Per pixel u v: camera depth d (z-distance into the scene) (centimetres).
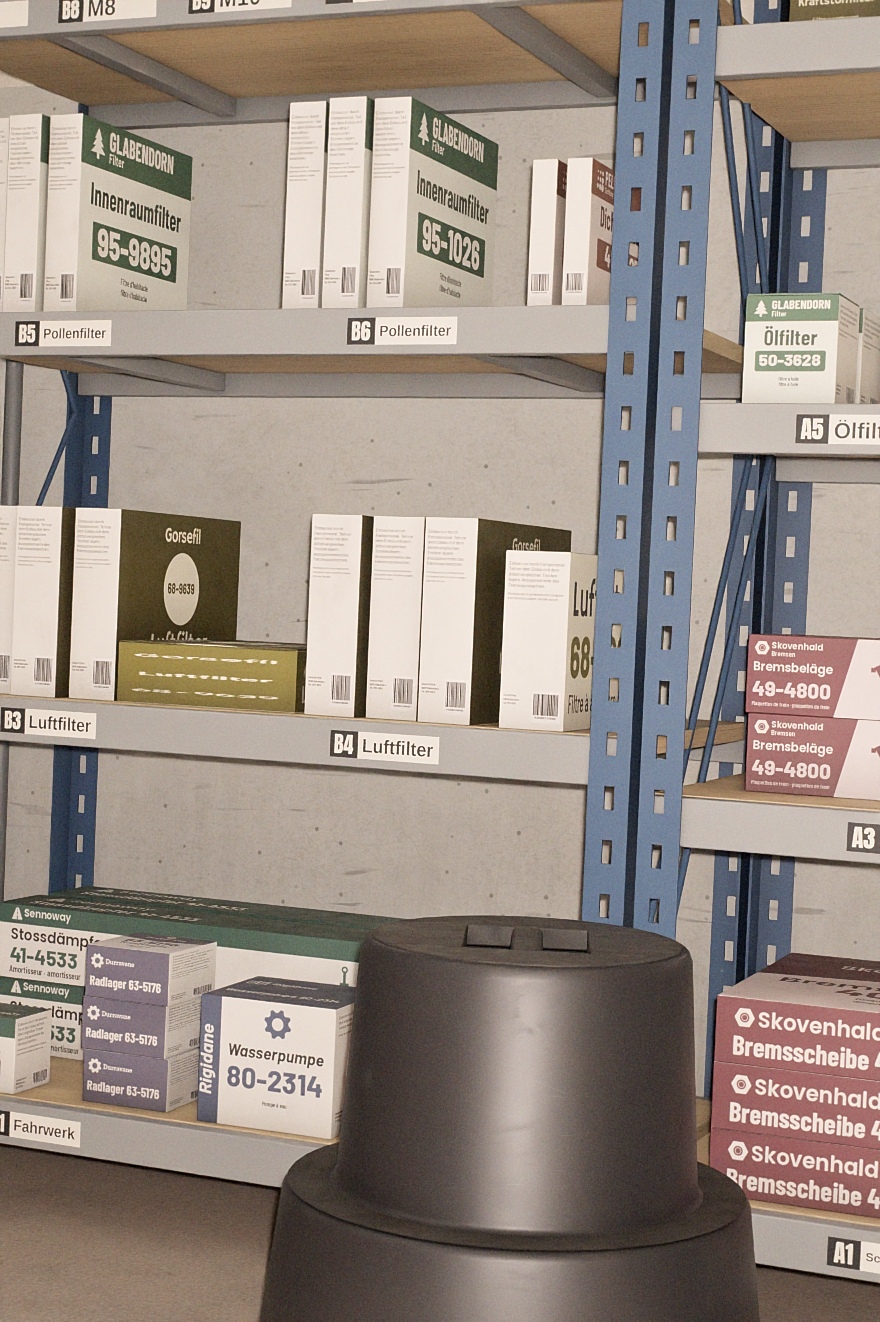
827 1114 202.4
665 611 203.4
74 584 233.3
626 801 205.0
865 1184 201.2
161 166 247.0
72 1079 243.1
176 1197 245.4
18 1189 245.9
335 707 220.4
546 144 256.5
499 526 219.5
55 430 282.6
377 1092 172.4
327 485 267.8
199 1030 236.2
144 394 273.4
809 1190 203.2
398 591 218.7
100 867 280.5
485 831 260.2
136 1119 226.6
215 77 257.5
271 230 270.4
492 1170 166.6
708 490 249.4
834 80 212.7
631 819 206.0
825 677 209.9
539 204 210.8
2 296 236.3
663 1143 171.3
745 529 246.2
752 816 200.8
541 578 211.0
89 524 232.5
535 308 208.5
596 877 206.2
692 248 202.1
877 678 207.9
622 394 204.8
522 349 209.0
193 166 274.5
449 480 261.6
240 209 272.0
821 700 210.0
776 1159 204.4
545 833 257.3
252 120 267.4
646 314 203.9
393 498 264.4
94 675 232.5
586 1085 167.3
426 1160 168.4
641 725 207.4
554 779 208.2
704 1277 167.6
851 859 197.3
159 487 276.8
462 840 261.3
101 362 242.9
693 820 203.0
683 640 202.8
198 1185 250.7
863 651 208.4
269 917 254.9
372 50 241.5
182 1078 232.5
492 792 259.8
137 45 243.8
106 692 231.9
